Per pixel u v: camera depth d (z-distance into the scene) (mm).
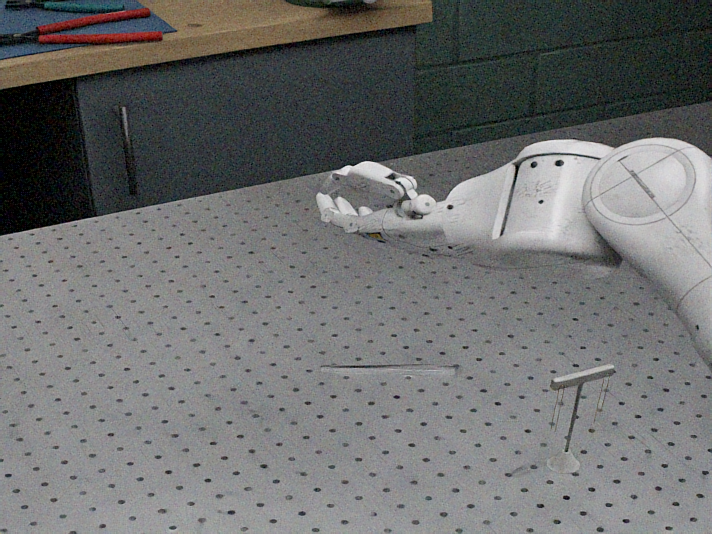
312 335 1285
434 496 1065
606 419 1148
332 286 1366
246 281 1380
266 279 1383
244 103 1756
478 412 1165
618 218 733
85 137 1699
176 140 1756
